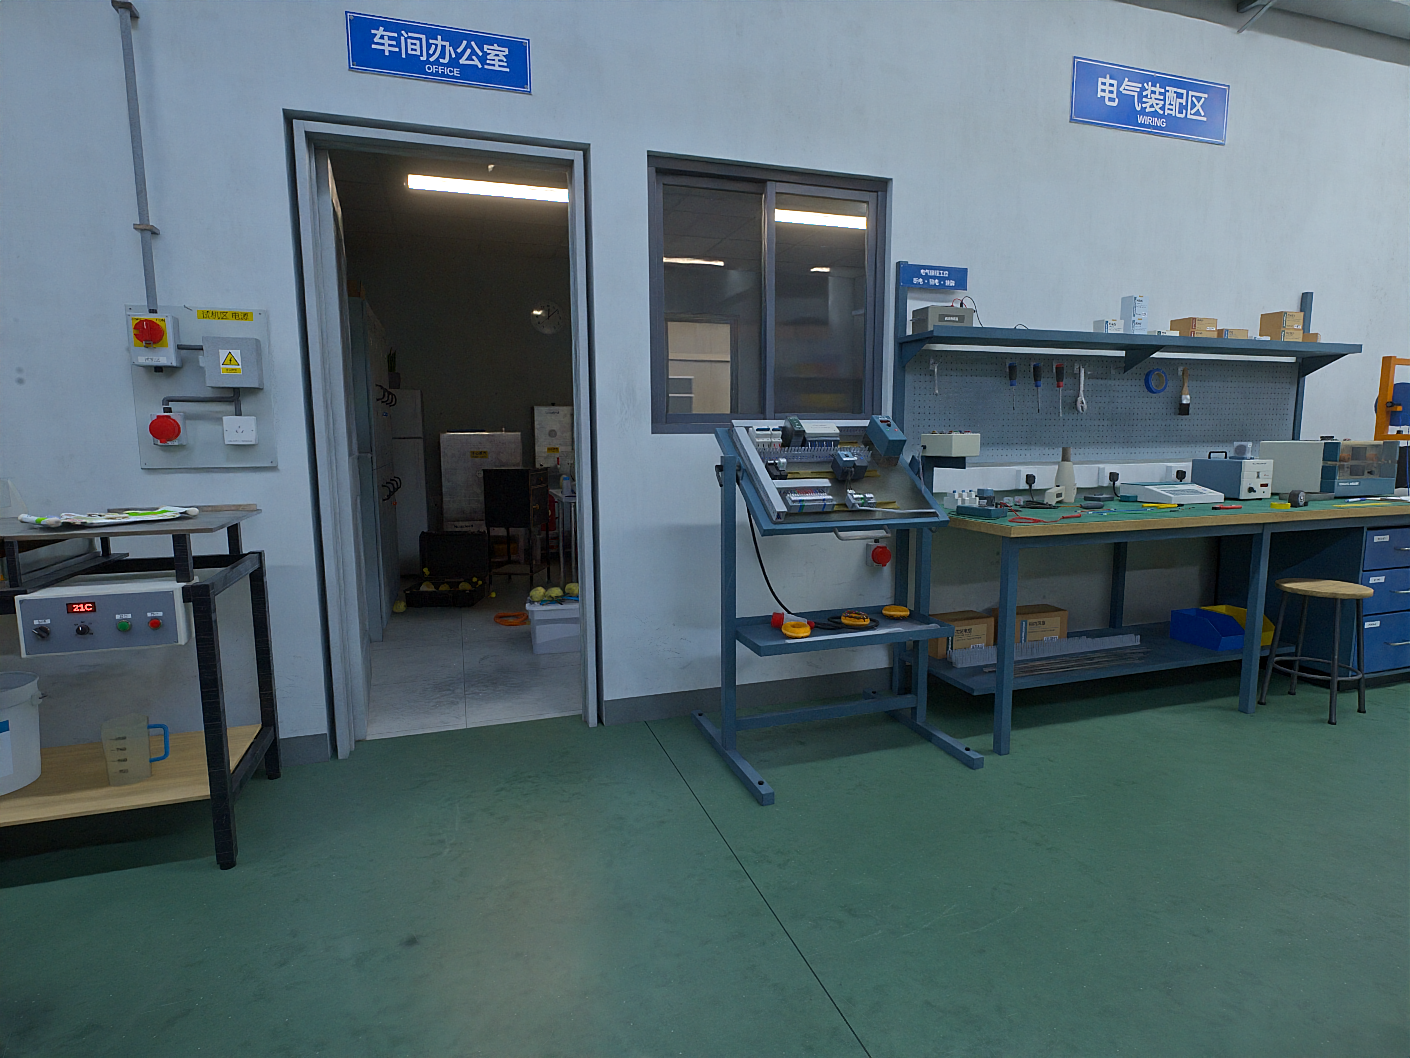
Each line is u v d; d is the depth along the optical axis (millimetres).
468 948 1637
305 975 1558
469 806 2263
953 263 3126
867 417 3138
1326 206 3754
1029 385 3292
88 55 2158
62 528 1868
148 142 2226
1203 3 3371
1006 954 1608
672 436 2834
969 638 3125
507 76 2504
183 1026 1425
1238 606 3590
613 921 1725
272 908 1780
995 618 3304
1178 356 3567
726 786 2381
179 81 2232
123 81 2190
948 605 3320
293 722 2537
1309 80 3621
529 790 2362
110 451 2286
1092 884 1855
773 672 3086
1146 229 3419
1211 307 3596
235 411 2335
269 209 2341
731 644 2515
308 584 2501
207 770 2079
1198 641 3246
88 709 2346
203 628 1857
